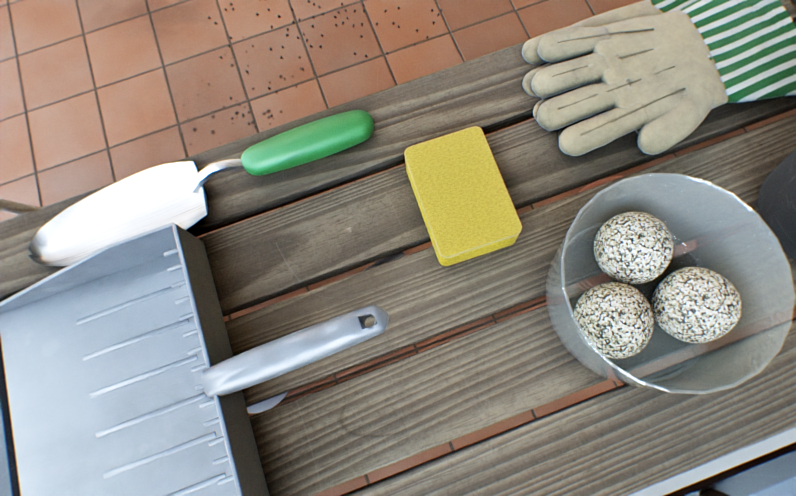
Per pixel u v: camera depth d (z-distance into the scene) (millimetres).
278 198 422
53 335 392
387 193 419
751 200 405
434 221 374
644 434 360
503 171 420
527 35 701
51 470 365
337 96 685
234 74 701
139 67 710
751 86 411
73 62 717
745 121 426
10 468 364
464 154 388
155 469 363
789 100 428
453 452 366
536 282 393
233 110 685
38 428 373
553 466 357
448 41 702
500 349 380
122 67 711
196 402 375
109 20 735
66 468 365
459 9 717
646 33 429
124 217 418
